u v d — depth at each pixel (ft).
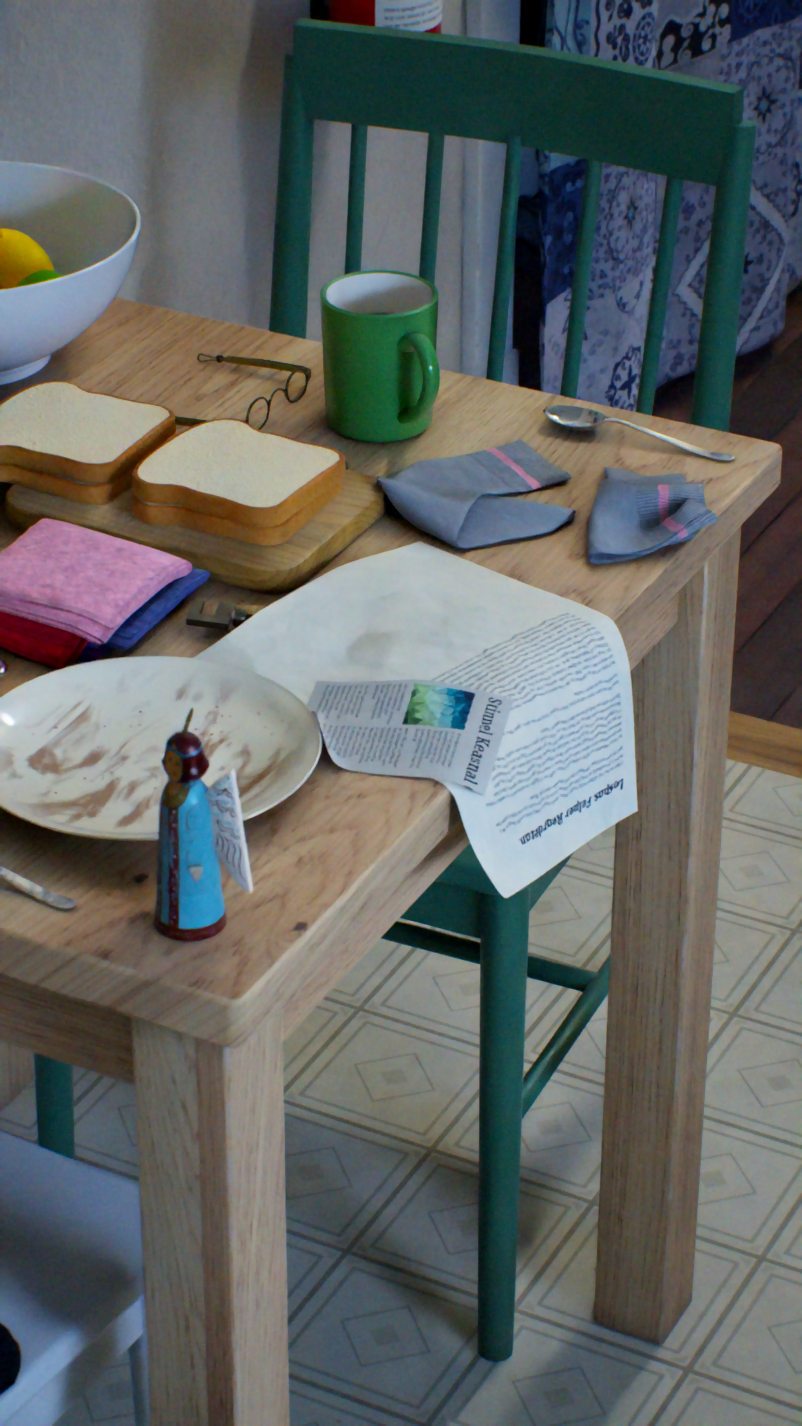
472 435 7.314
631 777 6.613
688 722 7.426
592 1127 9.136
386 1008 9.623
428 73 8.398
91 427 7.010
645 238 11.951
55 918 5.650
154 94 9.184
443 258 11.158
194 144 9.452
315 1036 9.502
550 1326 8.418
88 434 6.981
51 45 8.650
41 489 6.928
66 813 5.888
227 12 9.440
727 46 12.520
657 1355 8.324
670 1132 8.010
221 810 5.505
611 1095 8.047
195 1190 5.779
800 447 12.892
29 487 6.941
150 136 9.220
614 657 6.534
